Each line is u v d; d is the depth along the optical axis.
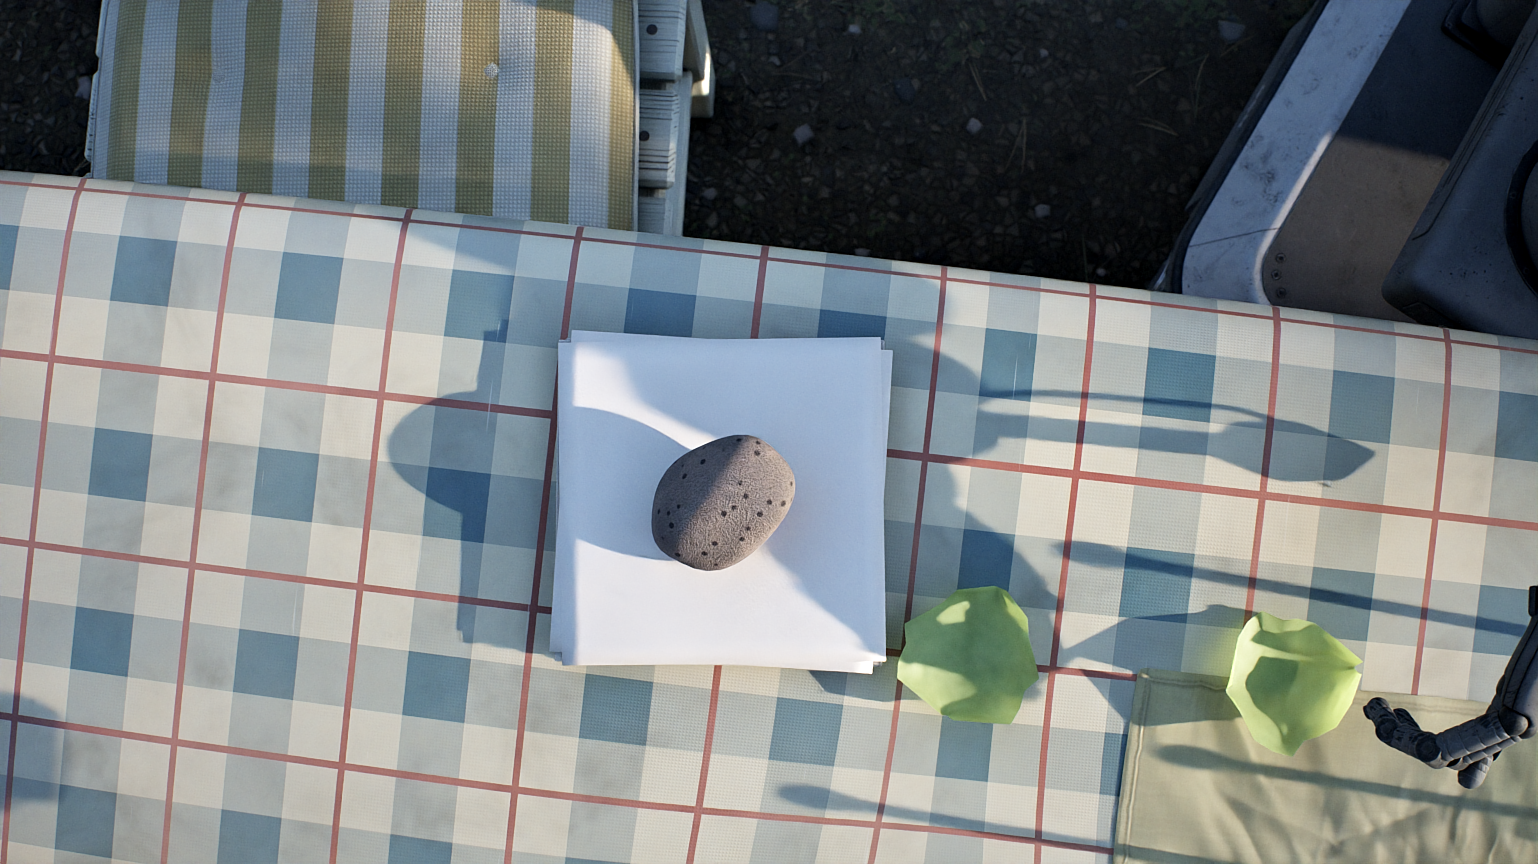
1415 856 0.870
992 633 0.873
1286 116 1.424
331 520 0.878
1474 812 0.871
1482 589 0.874
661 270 0.882
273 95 1.125
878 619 0.860
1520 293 1.147
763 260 0.885
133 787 0.874
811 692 0.875
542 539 0.877
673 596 0.860
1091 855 0.872
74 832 0.873
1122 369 0.877
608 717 0.875
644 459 0.862
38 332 0.879
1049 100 1.634
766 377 0.864
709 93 1.560
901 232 1.630
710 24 1.637
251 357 0.878
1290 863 0.870
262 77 1.127
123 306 0.879
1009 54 1.636
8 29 1.640
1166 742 0.873
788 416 0.863
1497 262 1.148
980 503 0.876
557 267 0.881
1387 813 0.871
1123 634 0.875
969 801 0.873
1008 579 0.876
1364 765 0.872
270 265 0.880
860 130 1.634
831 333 0.878
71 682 0.876
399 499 0.878
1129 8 1.636
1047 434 0.876
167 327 0.879
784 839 0.872
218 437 0.878
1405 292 1.173
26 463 0.879
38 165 1.635
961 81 1.635
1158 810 0.871
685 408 0.864
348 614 0.877
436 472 0.878
